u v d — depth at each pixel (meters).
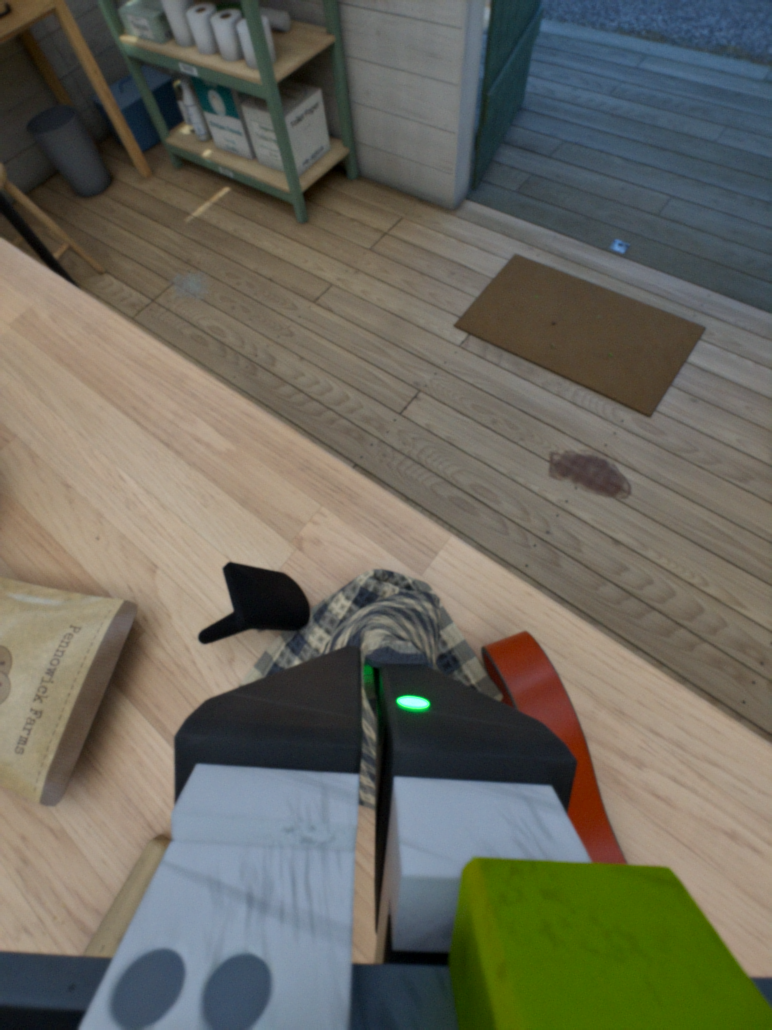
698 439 1.336
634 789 0.271
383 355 1.585
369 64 1.598
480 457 1.385
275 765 0.059
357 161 1.959
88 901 0.276
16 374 0.465
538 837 0.052
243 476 0.387
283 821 0.051
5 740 0.280
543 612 0.318
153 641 0.338
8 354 0.479
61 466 0.412
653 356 1.463
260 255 1.865
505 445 1.393
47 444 0.424
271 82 1.473
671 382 1.417
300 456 0.390
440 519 1.321
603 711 0.289
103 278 1.911
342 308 1.695
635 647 1.129
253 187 2.061
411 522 0.355
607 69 2.164
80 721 0.292
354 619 0.187
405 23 1.424
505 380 1.490
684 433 1.349
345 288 1.736
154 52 1.682
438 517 1.322
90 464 0.409
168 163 2.215
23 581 0.369
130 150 2.064
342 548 0.352
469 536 1.288
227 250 1.899
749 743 0.274
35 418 0.438
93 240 2.026
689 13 2.307
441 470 1.381
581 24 2.364
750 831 0.257
